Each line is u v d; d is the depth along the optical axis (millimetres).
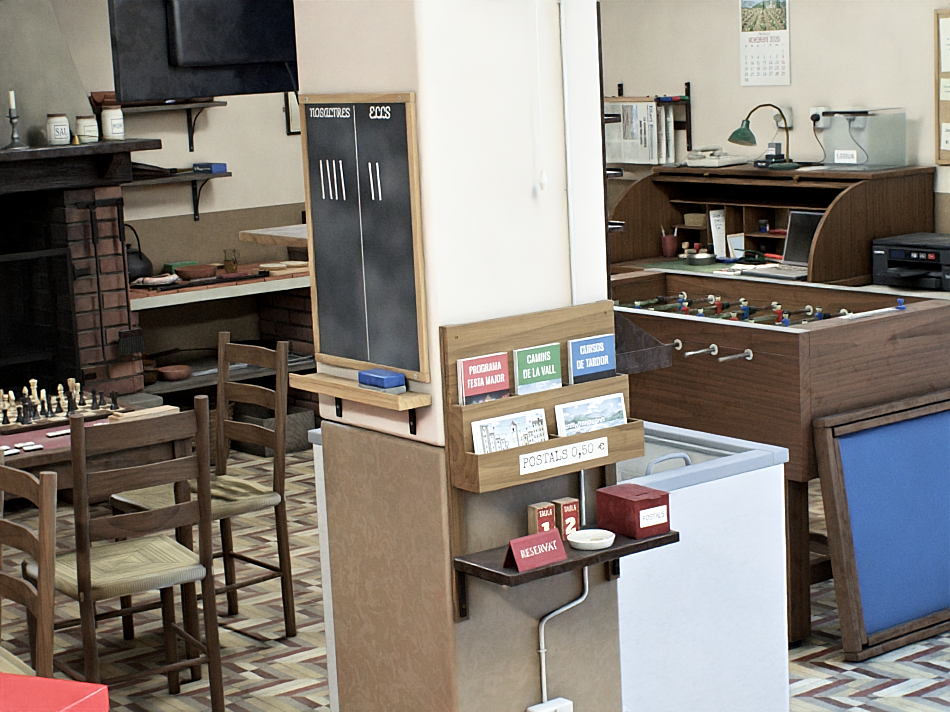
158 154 8287
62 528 7147
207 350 8535
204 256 8477
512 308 3317
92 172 7316
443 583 3305
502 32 3242
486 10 3216
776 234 7979
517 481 3244
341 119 3349
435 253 3204
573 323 3377
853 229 7380
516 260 3311
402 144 3207
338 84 3354
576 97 3356
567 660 3480
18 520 7308
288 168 8696
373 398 3275
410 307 3256
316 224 3464
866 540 5280
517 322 3299
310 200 3467
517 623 3398
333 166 3391
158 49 3498
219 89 3583
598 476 3480
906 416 5360
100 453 5012
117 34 3445
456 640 3317
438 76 3170
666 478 3794
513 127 3277
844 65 7947
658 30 8830
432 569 3326
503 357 3272
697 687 3907
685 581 3855
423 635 3379
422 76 3154
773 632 4030
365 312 3373
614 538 3353
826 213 7288
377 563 3470
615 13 9054
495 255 3282
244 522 7100
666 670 3848
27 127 7291
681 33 8709
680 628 3860
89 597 4672
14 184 7128
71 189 7308
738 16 8402
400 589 3420
